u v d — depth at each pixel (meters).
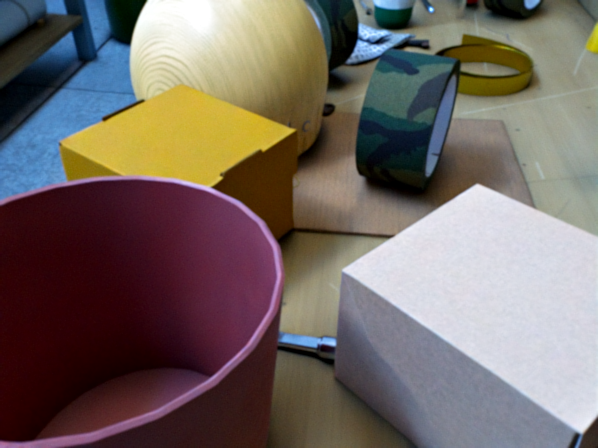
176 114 0.413
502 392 0.246
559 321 0.269
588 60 0.743
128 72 2.837
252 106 0.467
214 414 0.193
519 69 0.717
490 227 0.325
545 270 0.297
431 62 0.450
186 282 0.308
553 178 0.528
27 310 0.286
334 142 0.569
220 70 0.453
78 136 0.388
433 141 0.523
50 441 0.167
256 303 0.274
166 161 0.366
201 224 0.283
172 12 0.460
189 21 0.453
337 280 0.415
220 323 0.312
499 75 0.658
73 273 0.295
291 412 0.327
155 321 0.327
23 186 2.038
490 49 0.730
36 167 2.137
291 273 0.420
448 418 0.281
